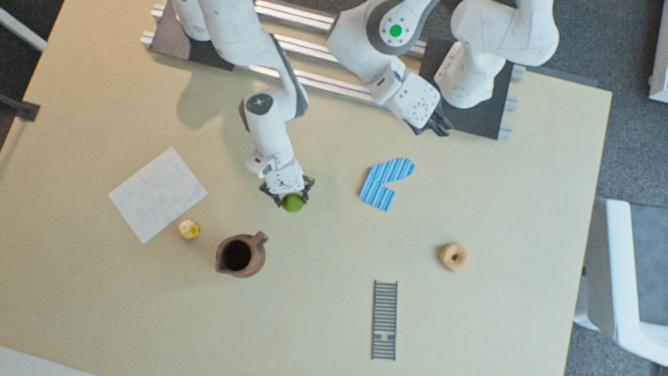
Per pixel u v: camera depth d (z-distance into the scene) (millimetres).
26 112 1384
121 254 1318
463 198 1339
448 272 1300
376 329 1269
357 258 1309
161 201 1345
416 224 1326
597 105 1389
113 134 1386
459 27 1009
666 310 1707
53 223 1336
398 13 747
